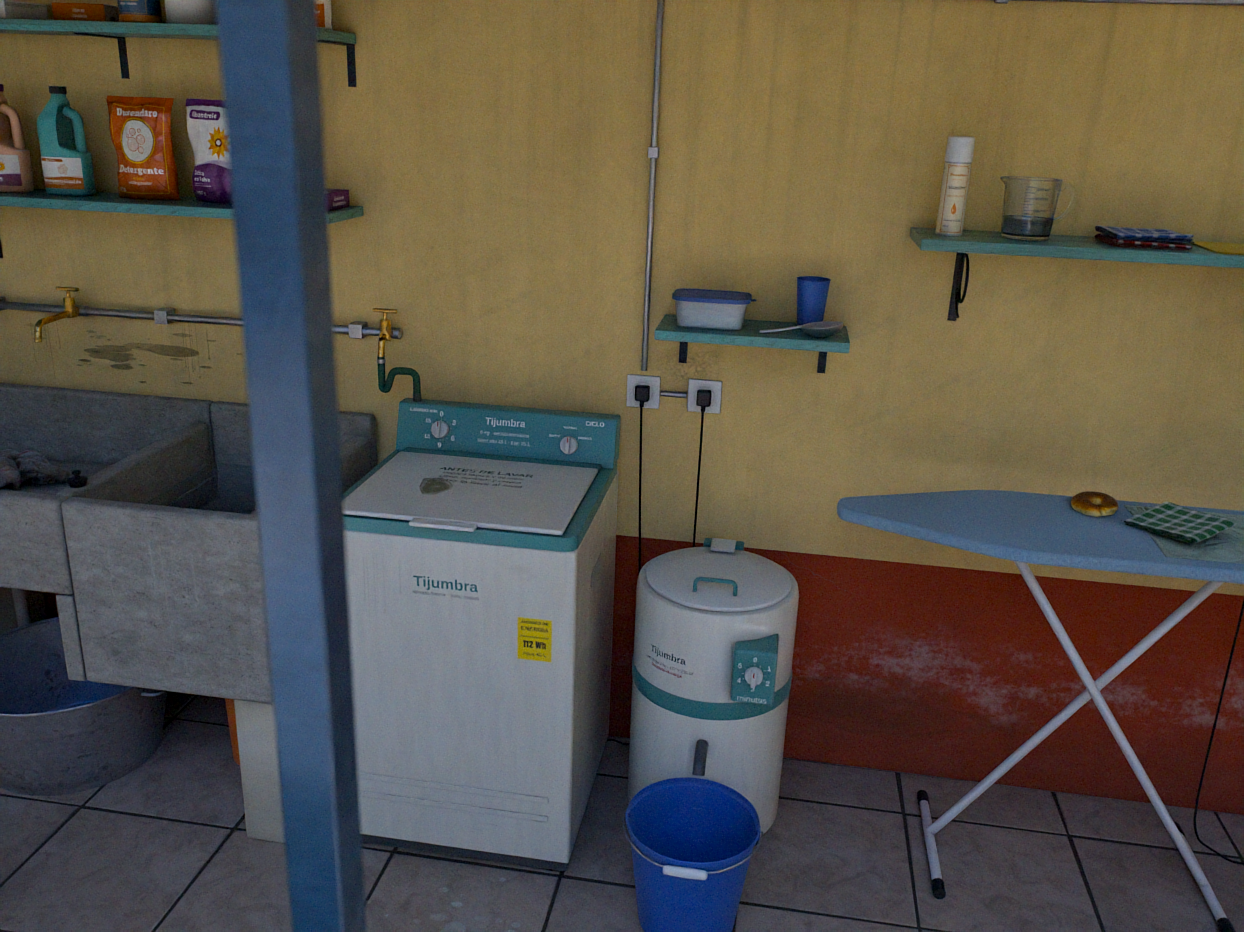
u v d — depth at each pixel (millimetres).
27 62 2664
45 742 2587
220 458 2861
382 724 2387
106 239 2782
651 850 2161
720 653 2327
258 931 2269
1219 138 2280
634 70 2432
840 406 2602
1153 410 2483
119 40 2603
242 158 725
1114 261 2394
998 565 2665
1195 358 2431
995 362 2508
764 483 2698
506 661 2281
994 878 2508
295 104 713
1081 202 2366
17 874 2407
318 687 855
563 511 2270
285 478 799
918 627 2753
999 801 2790
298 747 878
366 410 2816
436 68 2504
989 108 2336
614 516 2672
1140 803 2802
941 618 2735
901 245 2458
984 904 2424
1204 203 2325
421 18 2473
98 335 2876
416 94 2531
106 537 2265
